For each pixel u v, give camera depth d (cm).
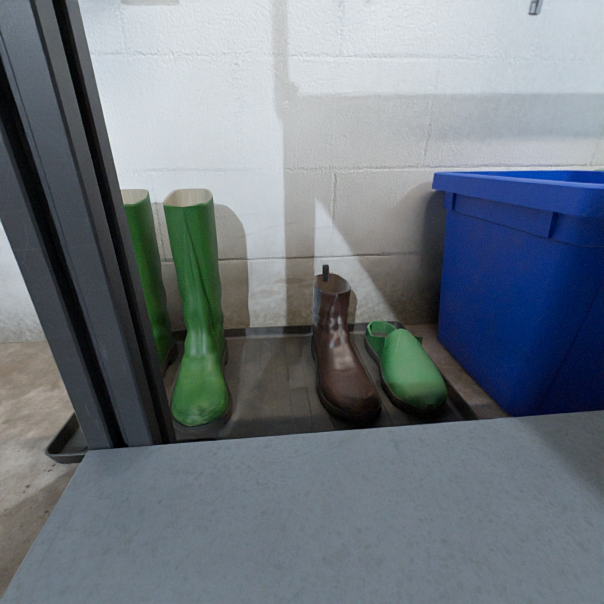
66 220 17.2
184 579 16.5
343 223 77.1
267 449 23.8
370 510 19.6
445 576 16.5
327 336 65.3
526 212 47.7
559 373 50.7
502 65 66.0
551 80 67.8
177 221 55.1
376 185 74.0
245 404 61.4
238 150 68.9
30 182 16.9
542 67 66.7
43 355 78.2
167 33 59.7
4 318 80.8
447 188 64.6
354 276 83.2
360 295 85.7
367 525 18.8
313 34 61.5
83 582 16.4
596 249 40.8
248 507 19.8
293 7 59.6
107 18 58.2
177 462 22.8
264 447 23.9
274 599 15.7
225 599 15.7
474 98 68.1
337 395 57.3
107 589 16.1
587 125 72.0
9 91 15.5
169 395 63.8
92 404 22.3
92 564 17.1
